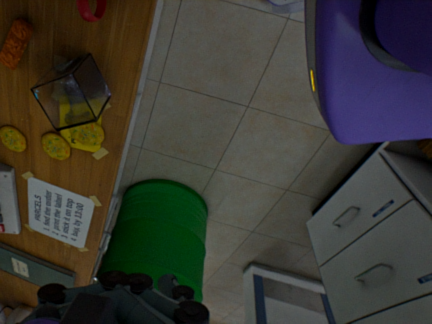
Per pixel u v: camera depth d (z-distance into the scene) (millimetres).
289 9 931
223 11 1138
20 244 896
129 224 1573
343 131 323
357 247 1053
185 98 1418
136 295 134
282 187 1517
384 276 908
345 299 1030
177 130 1537
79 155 570
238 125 1403
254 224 1743
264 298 1740
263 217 1686
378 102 291
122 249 1443
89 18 327
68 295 136
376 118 301
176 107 1462
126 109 475
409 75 266
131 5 379
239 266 2036
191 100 1413
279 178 1492
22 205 749
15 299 1302
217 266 2116
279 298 1741
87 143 531
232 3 1109
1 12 446
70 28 426
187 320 111
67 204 677
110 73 447
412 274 827
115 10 390
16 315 1237
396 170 1000
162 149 1640
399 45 221
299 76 1170
